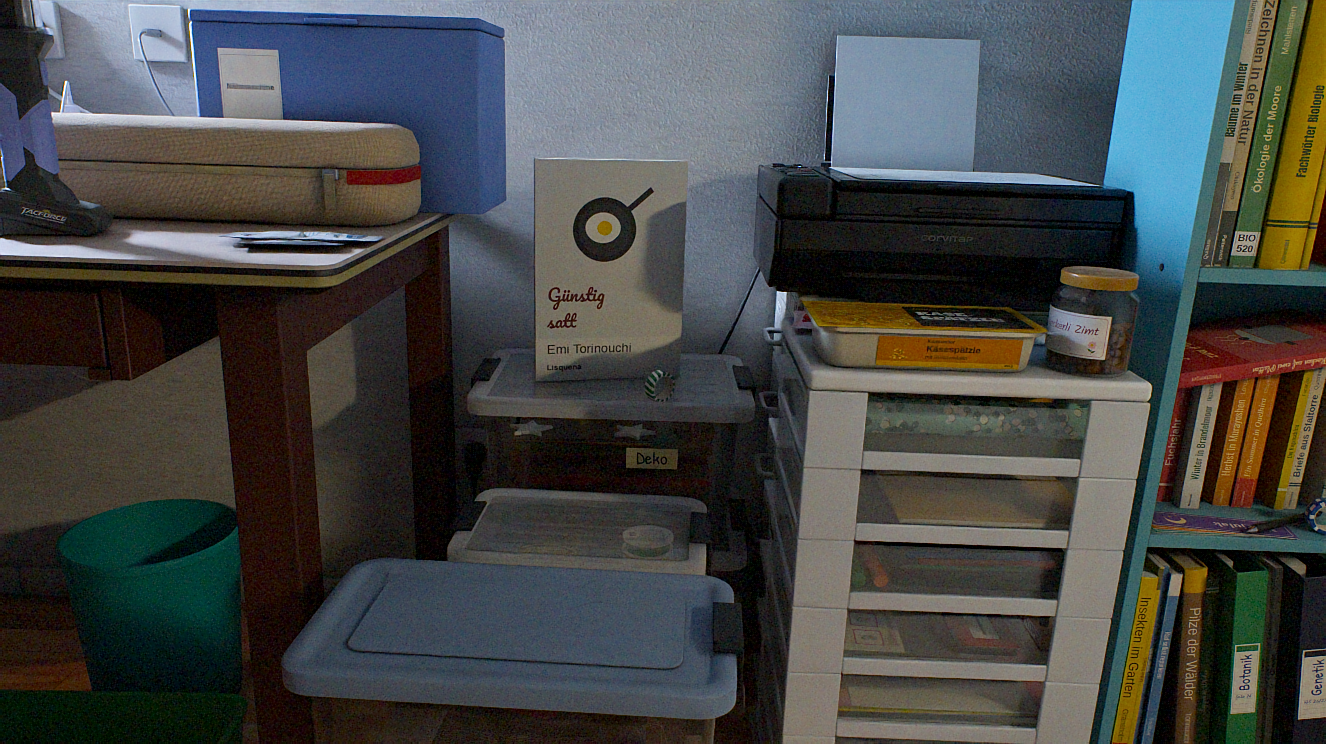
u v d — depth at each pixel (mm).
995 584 1108
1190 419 1201
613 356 1407
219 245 885
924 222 1205
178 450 1660
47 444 1662
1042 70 1463
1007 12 1441
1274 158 1033
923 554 1171
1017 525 1079
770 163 1508
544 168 1311
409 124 1142
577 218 1340
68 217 900
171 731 1273
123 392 1633
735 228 1537
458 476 1664
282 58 1124
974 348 1012
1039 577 1104
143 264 801
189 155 999
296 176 1004
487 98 1170
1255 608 1129
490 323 1588
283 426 892
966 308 1109
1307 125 1014
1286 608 1153
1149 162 1139
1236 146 1032
